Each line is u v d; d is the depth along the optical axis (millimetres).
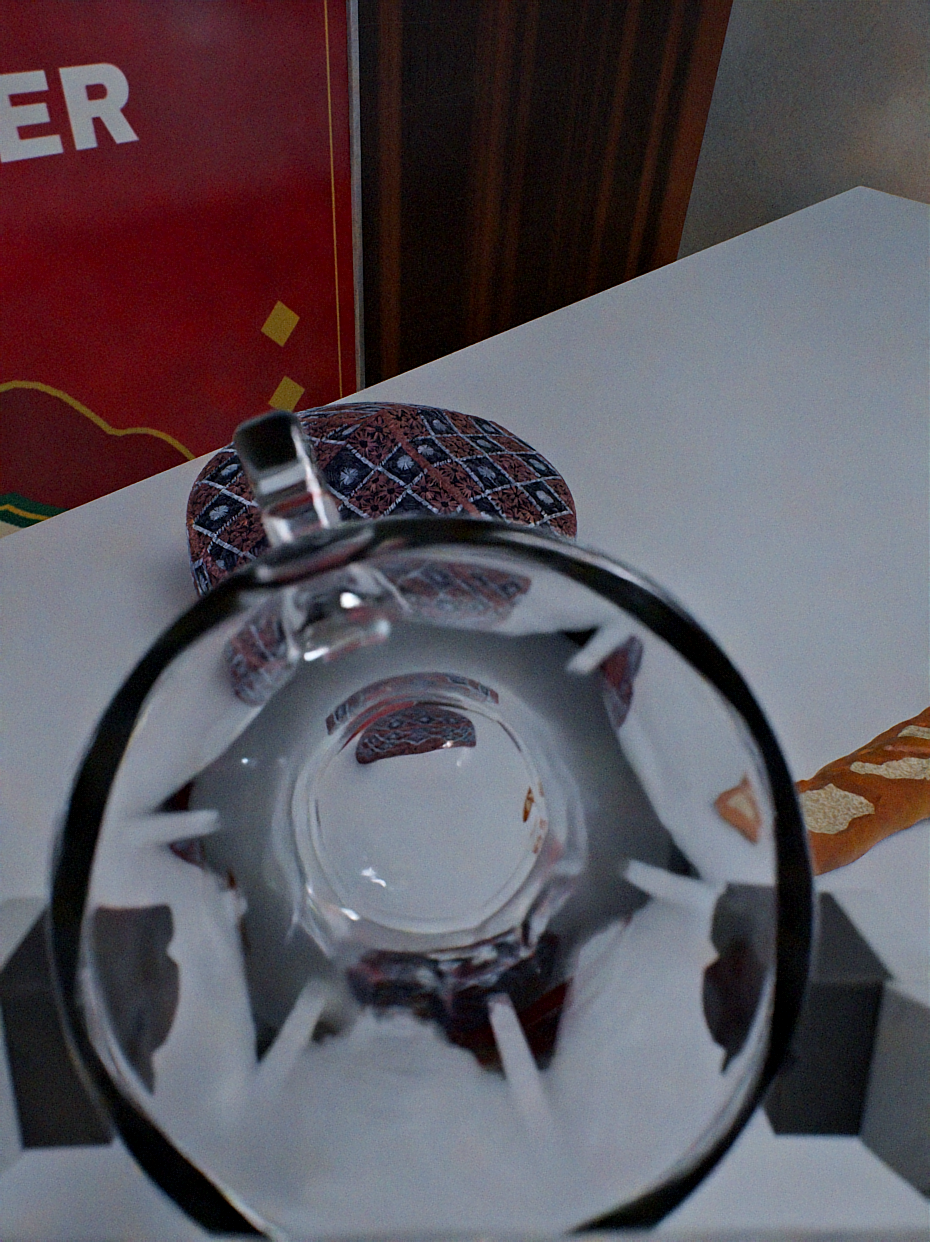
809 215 1006
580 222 1086
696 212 2227
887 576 520
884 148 1866
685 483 582
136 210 686
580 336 738
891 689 451
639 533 538
